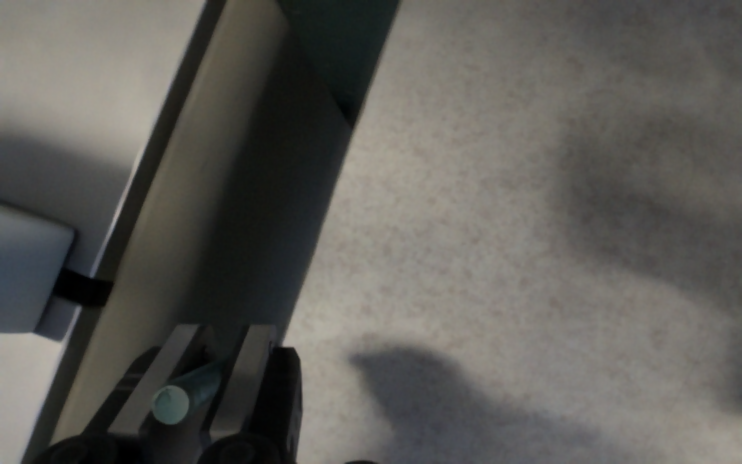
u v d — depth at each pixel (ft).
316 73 1.610
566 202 0.603
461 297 0.605
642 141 0.600
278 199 1.608
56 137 1.030
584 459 0.542
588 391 0.556
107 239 0.958
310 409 0.613
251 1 1.174
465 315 0.600
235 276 1.480
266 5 1.237
